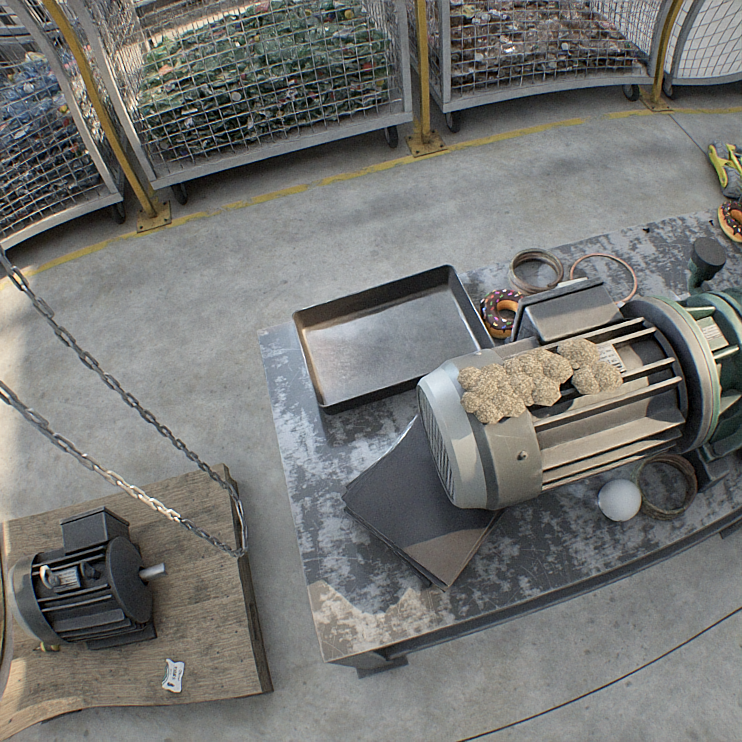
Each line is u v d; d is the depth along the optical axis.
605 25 2.003
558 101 2.234
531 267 0.994
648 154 2.024
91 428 1.624
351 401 0.843
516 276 0.943
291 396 0.902
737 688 1.076
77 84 1.578
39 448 1.604
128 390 1.682
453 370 0.604
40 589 1.028
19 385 1.737
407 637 0.700
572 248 1.008
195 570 1.242
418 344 0.928
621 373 0.571
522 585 0.720
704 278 0.679
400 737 1.135
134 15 1.934
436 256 1.843
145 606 1.108
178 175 1.921
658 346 0.599
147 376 1.702
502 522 0.765
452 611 0.712
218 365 1.698
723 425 0.678
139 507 1.333
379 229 1.933
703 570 1.243
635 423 0.586
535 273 0.986
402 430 0.852
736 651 1.112
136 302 1.865
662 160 2.003
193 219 2.052
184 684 1.107
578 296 0.669
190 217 2.059
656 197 1.898
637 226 1.023
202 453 1.547
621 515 0.708
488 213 1.923
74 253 2.032
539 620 1.244
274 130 1.981
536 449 0.559
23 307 1.922
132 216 2.101
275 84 1.845
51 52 1.337
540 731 1.102
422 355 0.915
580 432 0.582
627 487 0.702
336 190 2.058
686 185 1.925
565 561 0.730
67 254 2.035
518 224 1.883
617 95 2.247
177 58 1.966
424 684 1.197
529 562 0.734
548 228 1.861
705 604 1.194
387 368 0.909
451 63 1.991
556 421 0.563
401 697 1.186
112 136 1.728
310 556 0.766
